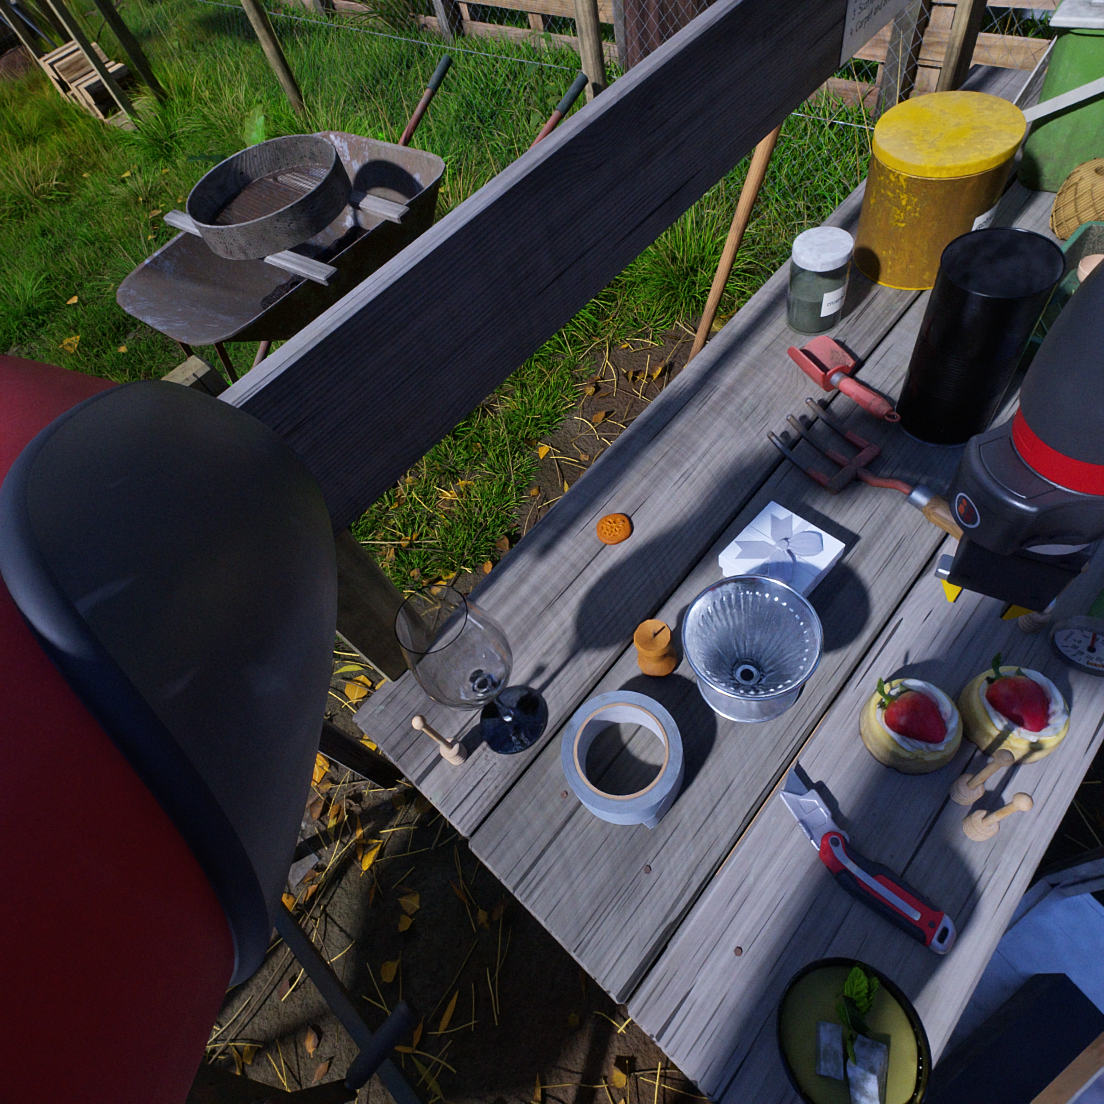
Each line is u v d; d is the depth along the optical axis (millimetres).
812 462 772
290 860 100
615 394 2037
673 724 598
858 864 534
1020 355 651
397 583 1810
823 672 642
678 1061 507
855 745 601
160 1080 68
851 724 611
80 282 3033
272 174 1804
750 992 521
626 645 700
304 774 104
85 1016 60
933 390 696
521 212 512
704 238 2198
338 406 473
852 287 911
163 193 3286
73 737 67
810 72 718
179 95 3639
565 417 2026
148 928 68
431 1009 1272
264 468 121
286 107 3506
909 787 575
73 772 66
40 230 3369
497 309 542
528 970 1275
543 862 600
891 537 703
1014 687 538
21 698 65
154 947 68
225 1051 1302
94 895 63
